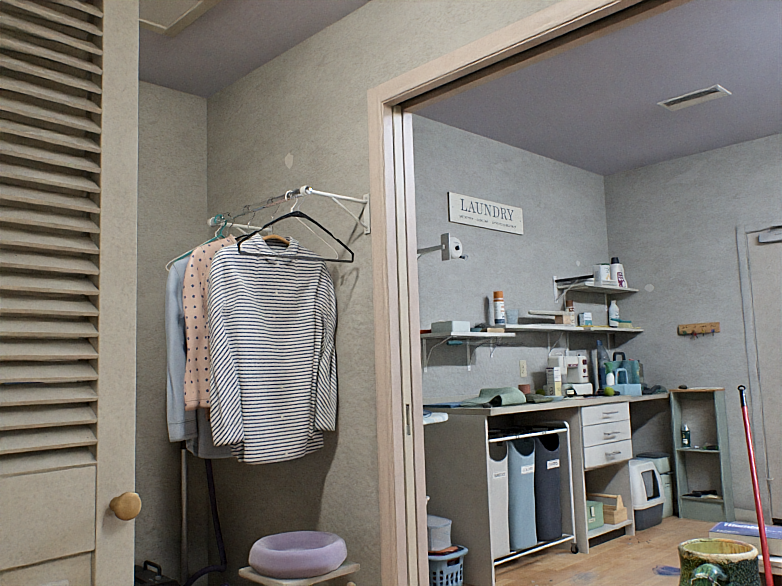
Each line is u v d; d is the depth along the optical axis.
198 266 2.351
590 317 5.372
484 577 3.652
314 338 2.462
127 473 0.896
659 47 3.527
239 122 3.096
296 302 2.424
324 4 2.510
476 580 3.689
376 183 2.407
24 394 0.819
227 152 3.156
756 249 5.003
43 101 0.917
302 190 2.256
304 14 2.576
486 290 4.648
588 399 4.359
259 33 2.708
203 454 2.423
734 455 5.031
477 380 4.489
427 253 4.284
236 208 3.075
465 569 3.745
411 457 2.344
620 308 5.726
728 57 3.670
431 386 4.187
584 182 5.678
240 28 2.664
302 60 2.780
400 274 2.397
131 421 0.907
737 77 3.935
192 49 2.821
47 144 0.918
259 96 2.991
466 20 2.168
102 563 0.861
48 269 0.847
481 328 4.121
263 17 2.587
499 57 2.094
